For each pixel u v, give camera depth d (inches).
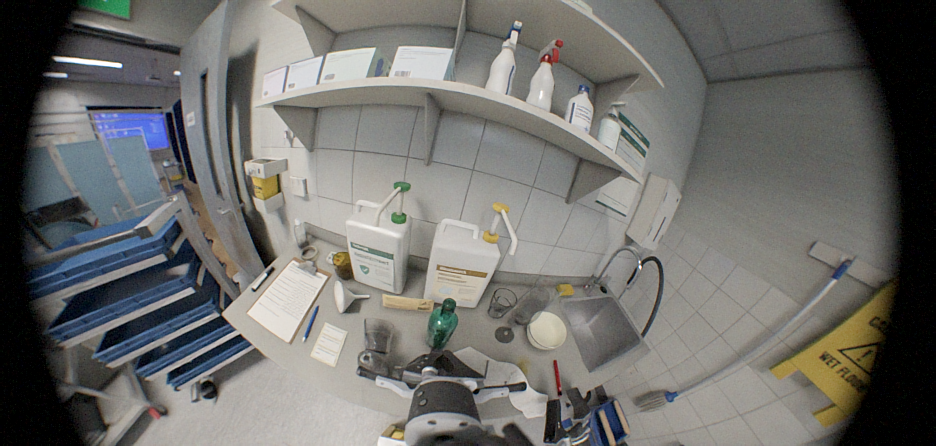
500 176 20.64
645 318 23.11
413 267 25.90
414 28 11.35
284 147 16.92
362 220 16.65
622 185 20.19
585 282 29.20
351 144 18.30
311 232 23.50
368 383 8.73
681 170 17.05
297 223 18.68
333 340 11.12
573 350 15.30
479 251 17.45
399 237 16.60
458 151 19.36
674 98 10.25
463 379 4.20
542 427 17.25
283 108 9.32
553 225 23.60
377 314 16.77
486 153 19.44
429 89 8.93
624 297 34.37
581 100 10.95
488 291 25.26
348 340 12.09
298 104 10.40
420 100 13.01
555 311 22.64
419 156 19.53
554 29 7.59
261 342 5.74
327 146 18.01
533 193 21.52
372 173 20.22
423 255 25.70
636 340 14.84
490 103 9.89
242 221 15.34
